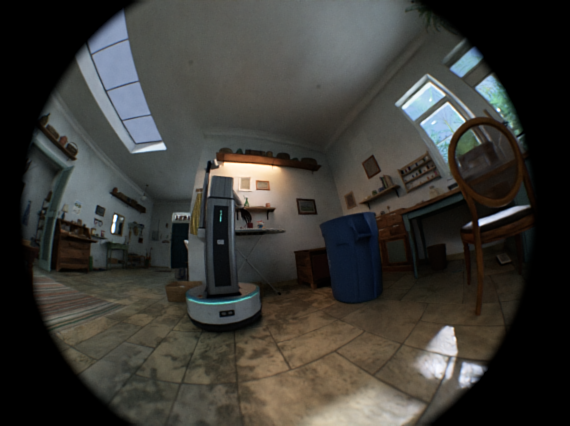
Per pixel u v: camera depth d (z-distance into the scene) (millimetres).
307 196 2583
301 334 604
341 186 2797
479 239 186
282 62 1202
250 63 1172
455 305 244
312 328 652
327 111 2123
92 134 900
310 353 422
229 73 1268
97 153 1310
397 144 1434
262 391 218
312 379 261
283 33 760
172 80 1054
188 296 694
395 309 556
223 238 882
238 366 348
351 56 983
